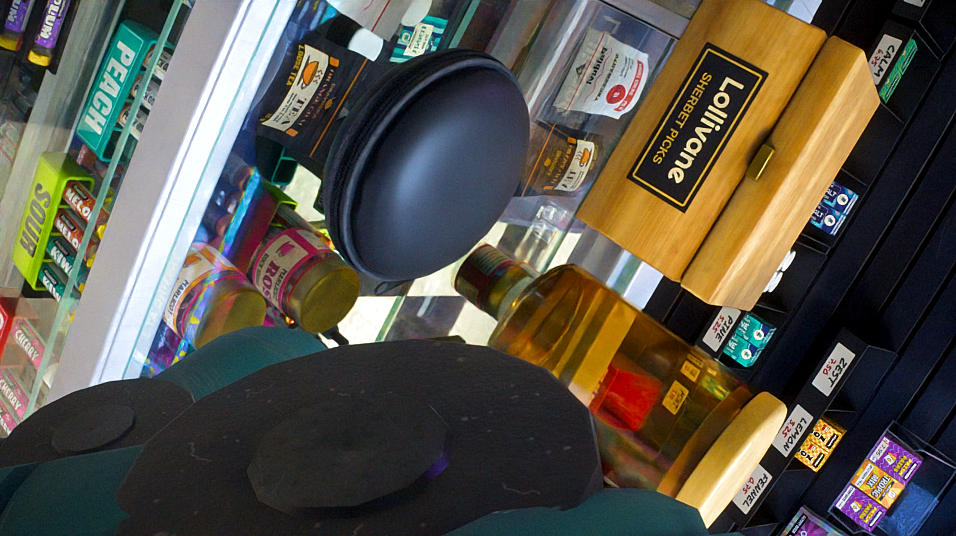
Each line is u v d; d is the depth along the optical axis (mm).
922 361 1663
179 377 136
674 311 1941
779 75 375
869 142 1718
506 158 276
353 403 53
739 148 382
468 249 294
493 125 261
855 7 1732
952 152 1635
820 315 1772
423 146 245
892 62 1543
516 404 52
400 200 250
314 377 57
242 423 53
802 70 371
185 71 219
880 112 1706
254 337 146
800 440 1629
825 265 1773
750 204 378
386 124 243
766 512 1820
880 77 1558
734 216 381
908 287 1680
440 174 253
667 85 400
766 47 379
